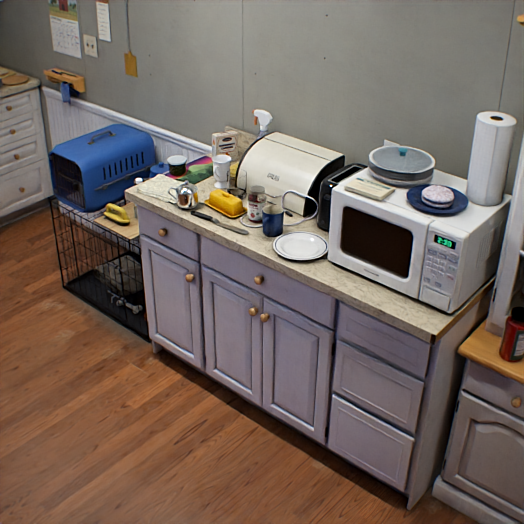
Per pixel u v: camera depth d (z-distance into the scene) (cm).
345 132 298.0
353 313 248.9
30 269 421.0
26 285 406.7
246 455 301.0
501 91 245.1
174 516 273.0
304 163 290.5
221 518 272.7
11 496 278.1
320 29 285.4
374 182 243.3
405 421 252.7
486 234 230.2
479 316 254.1
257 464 296.8
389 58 269.8
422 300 236.0
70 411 321.1
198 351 323.3
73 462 295.1
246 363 303.0
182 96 356.0
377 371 252.1
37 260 429.6
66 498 278.6
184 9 331.2
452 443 264.5
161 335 341.3
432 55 257.2
